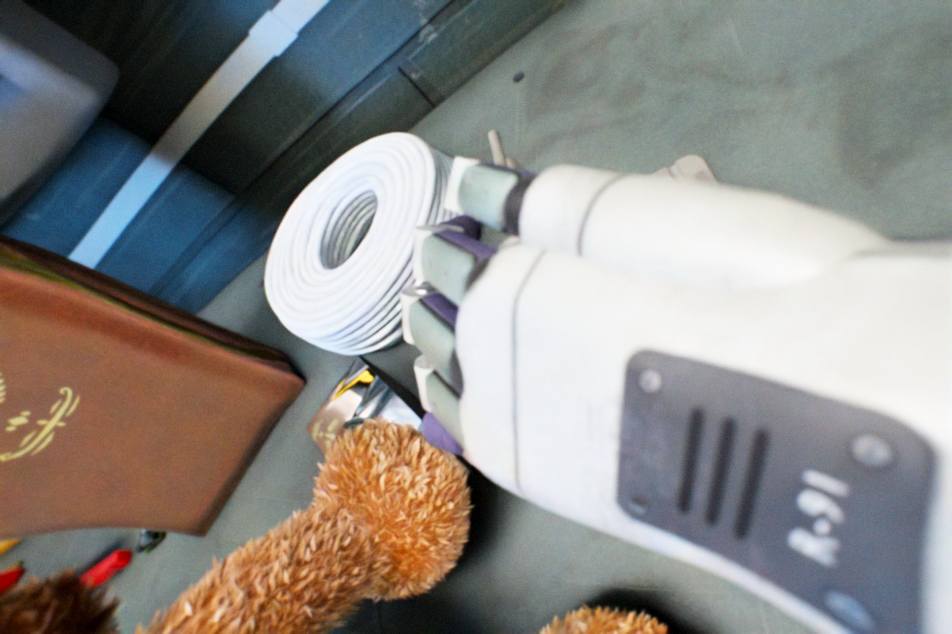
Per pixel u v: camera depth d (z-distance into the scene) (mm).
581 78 350
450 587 255
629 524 92
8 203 329
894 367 59
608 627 161
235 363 357
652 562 204
